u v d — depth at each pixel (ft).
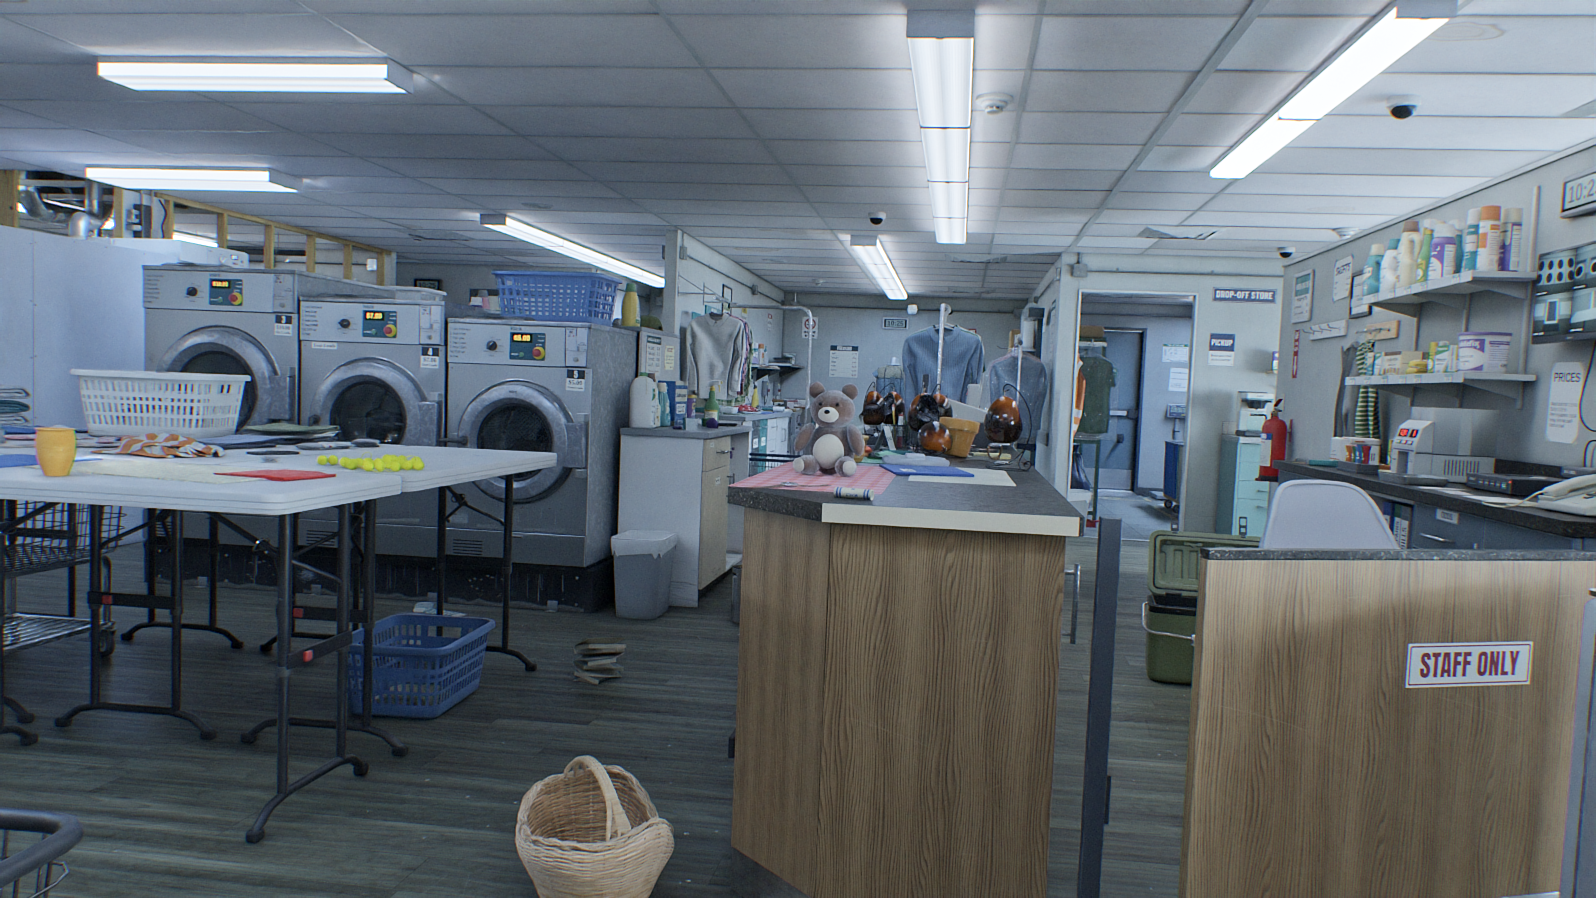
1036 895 7.393
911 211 24.732
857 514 7.276
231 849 8.753
